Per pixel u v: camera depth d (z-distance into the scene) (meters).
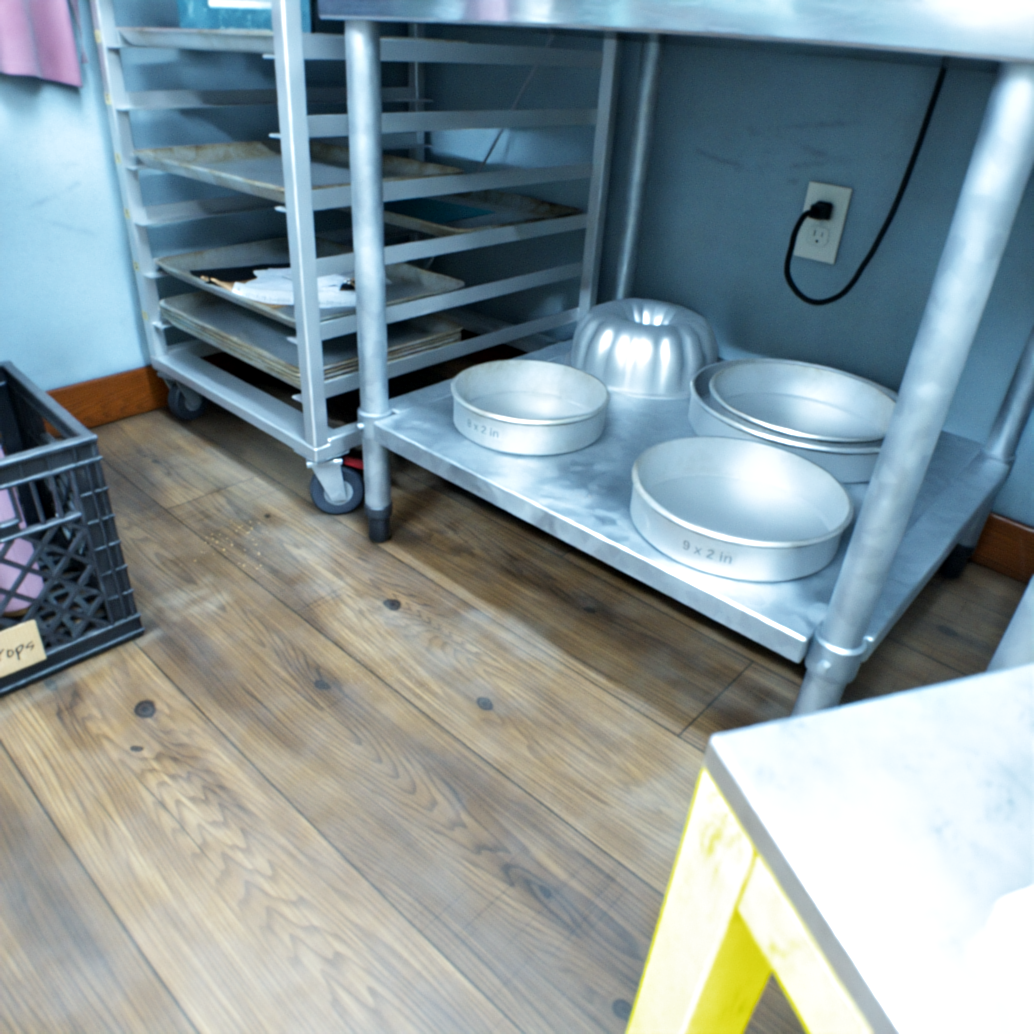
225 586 1.077
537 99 1.488
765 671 0.992
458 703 0.916
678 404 1.172
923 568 0.832
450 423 1.070
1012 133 0.479
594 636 1.032
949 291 0.538
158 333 1.403
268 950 0.654
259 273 1.362
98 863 0.711
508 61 1.150
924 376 0.570
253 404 1.267
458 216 1.435
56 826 0.740
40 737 0.832
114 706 0.877
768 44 0.668
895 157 1.114
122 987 0.618
